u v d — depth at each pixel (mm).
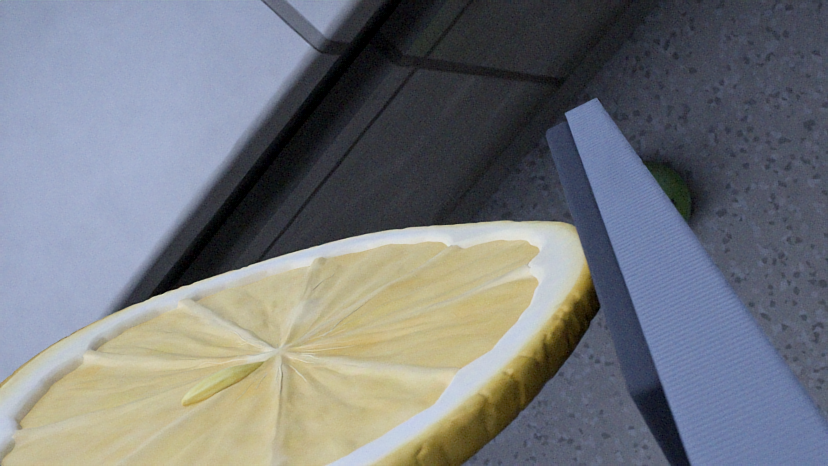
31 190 219
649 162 369
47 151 217
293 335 99
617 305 71
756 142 375
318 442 79
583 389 398
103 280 216
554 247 94
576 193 83
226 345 102
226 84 206
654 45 382
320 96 243
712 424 58
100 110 213
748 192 377
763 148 374
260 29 203
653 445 392
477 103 312
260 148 212
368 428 79
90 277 217
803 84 369
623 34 382
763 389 58
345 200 280
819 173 370
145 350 105
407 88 252
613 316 70
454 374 79
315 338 97
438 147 314
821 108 368
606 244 76
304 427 82
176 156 210
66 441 92
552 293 85
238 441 83
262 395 89
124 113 212
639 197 77
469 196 398
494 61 293
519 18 282
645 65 383
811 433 54
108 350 107
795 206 373
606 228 76
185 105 208
